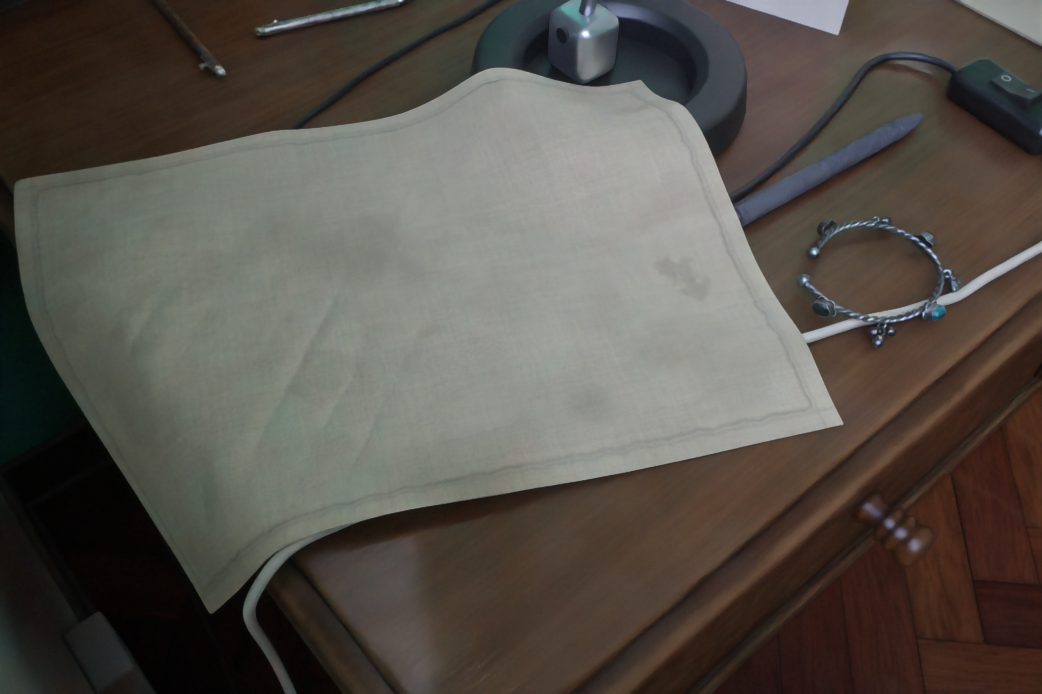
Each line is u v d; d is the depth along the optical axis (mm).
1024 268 497
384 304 475
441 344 461
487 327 467
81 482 1250
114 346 464
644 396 439
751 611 548
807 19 617
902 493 649
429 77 583
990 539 1222
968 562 1205
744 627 566
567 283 485
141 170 529
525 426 429
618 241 502
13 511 1135
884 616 1159
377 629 378
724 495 416
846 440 434
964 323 475
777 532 416
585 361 455
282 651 1122
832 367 458
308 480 413
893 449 444
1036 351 648
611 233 504
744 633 580
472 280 485
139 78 578
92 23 610
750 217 506
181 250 489
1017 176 539
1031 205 525
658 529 406
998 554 1210
